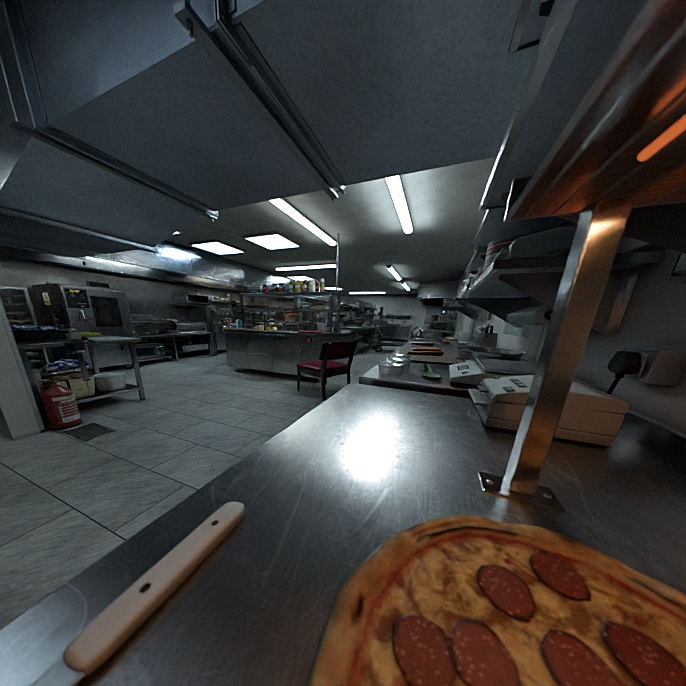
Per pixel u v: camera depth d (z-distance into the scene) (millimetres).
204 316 5051
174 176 1211
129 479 1236
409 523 239
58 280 3446
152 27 644
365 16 552
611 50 223
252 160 1069
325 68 668
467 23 559
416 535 214
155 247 1907
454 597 170
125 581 180
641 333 502
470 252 3794
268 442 386
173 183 1277
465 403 598
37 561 819
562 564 194
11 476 1234
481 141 921
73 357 3139
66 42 769
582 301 216
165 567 179
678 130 144
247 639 150
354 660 136
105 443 1571
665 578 193
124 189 1301
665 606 167
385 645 144
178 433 1730
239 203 1482
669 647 146
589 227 204
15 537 903
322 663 132
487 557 200
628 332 536
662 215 393
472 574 186
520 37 435
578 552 201
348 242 3469
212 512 245
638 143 176
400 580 180
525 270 612
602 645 146
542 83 255
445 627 153
